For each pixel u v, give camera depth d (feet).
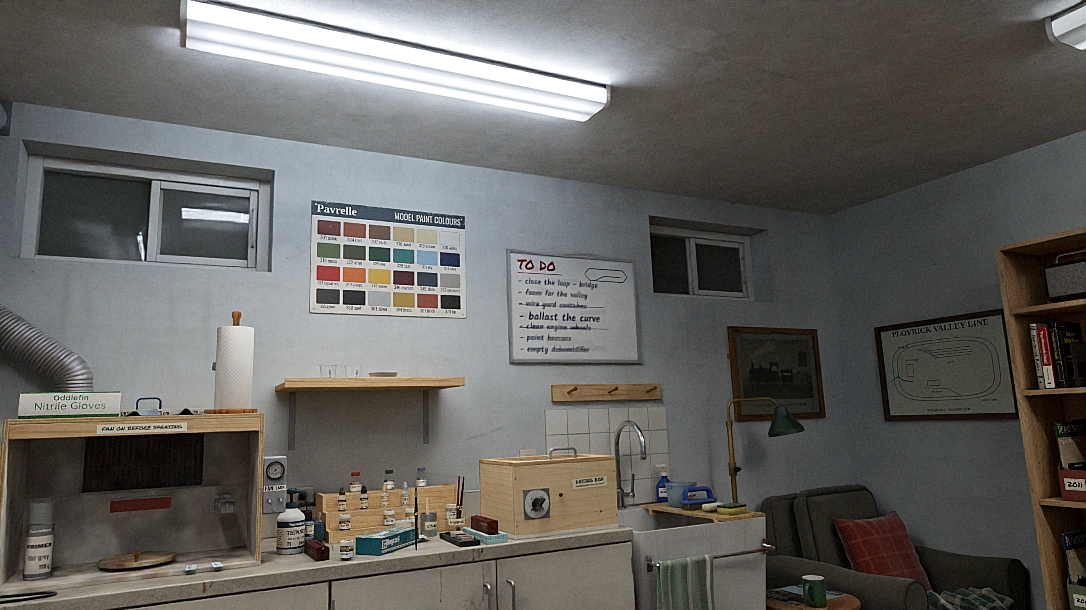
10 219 7.053
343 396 8.250
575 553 7.056
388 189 8.923
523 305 9.491
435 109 7.761
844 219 12.262
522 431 9.218
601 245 10.275
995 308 9.914
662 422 10.227
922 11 6.169
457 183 9.378
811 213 12.419
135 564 5.833
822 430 11.693
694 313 10.859
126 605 5.292
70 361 6.754
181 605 5.458
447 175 9.331
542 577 6.854
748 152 9.384
